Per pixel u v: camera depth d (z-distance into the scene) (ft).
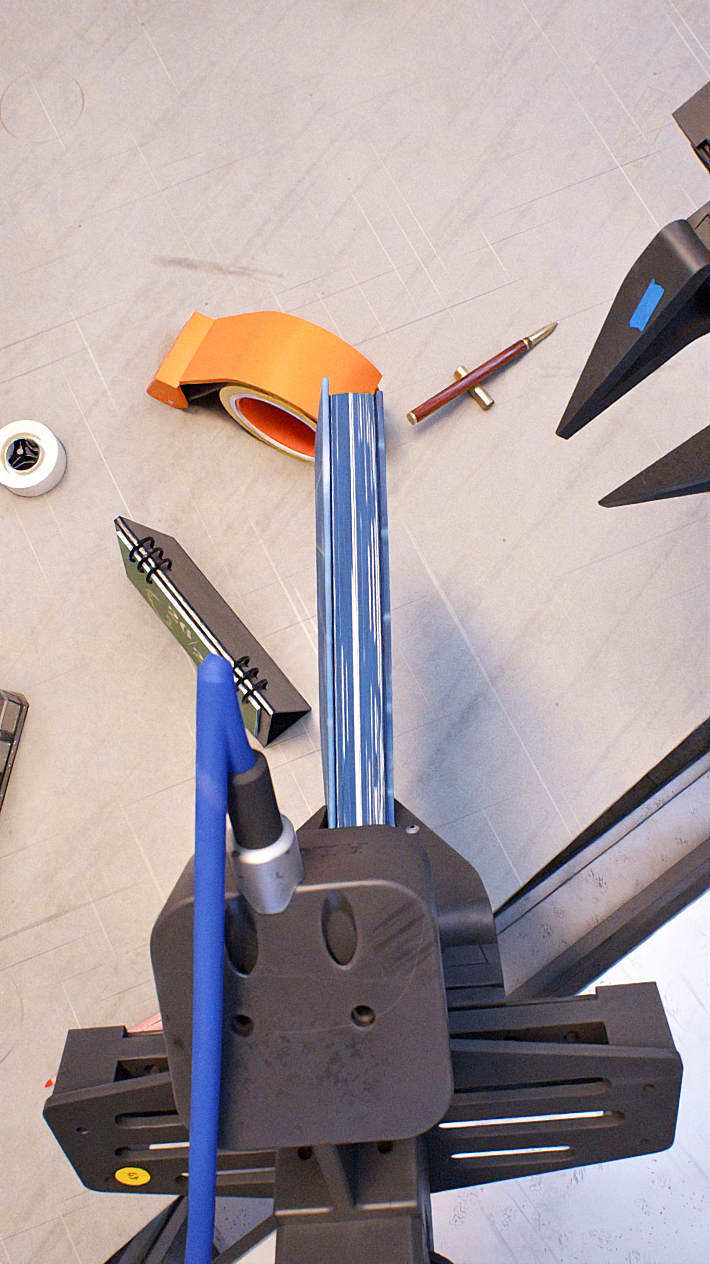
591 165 2.509
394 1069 0.524
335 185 2.533
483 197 2.506
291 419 2.357
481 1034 0.778
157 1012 2.157
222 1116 0.534
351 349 2.081
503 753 2.231
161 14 2.662
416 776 2.230
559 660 2.266
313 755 2.250
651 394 2.381
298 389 2.047
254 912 0.512
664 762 4.720
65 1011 2.167
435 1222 2.122
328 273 2.485
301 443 2.346
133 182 2.564
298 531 2.356
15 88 2.638
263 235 2.515
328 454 0.955
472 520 2.341
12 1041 2.160
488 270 2.465
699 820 4.185
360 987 0.517
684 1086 2.151
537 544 2.322
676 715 2.228
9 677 2.321
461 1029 0.779
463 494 2.354
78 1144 0.780
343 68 2.601
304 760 2.249
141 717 2.287
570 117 2.539
